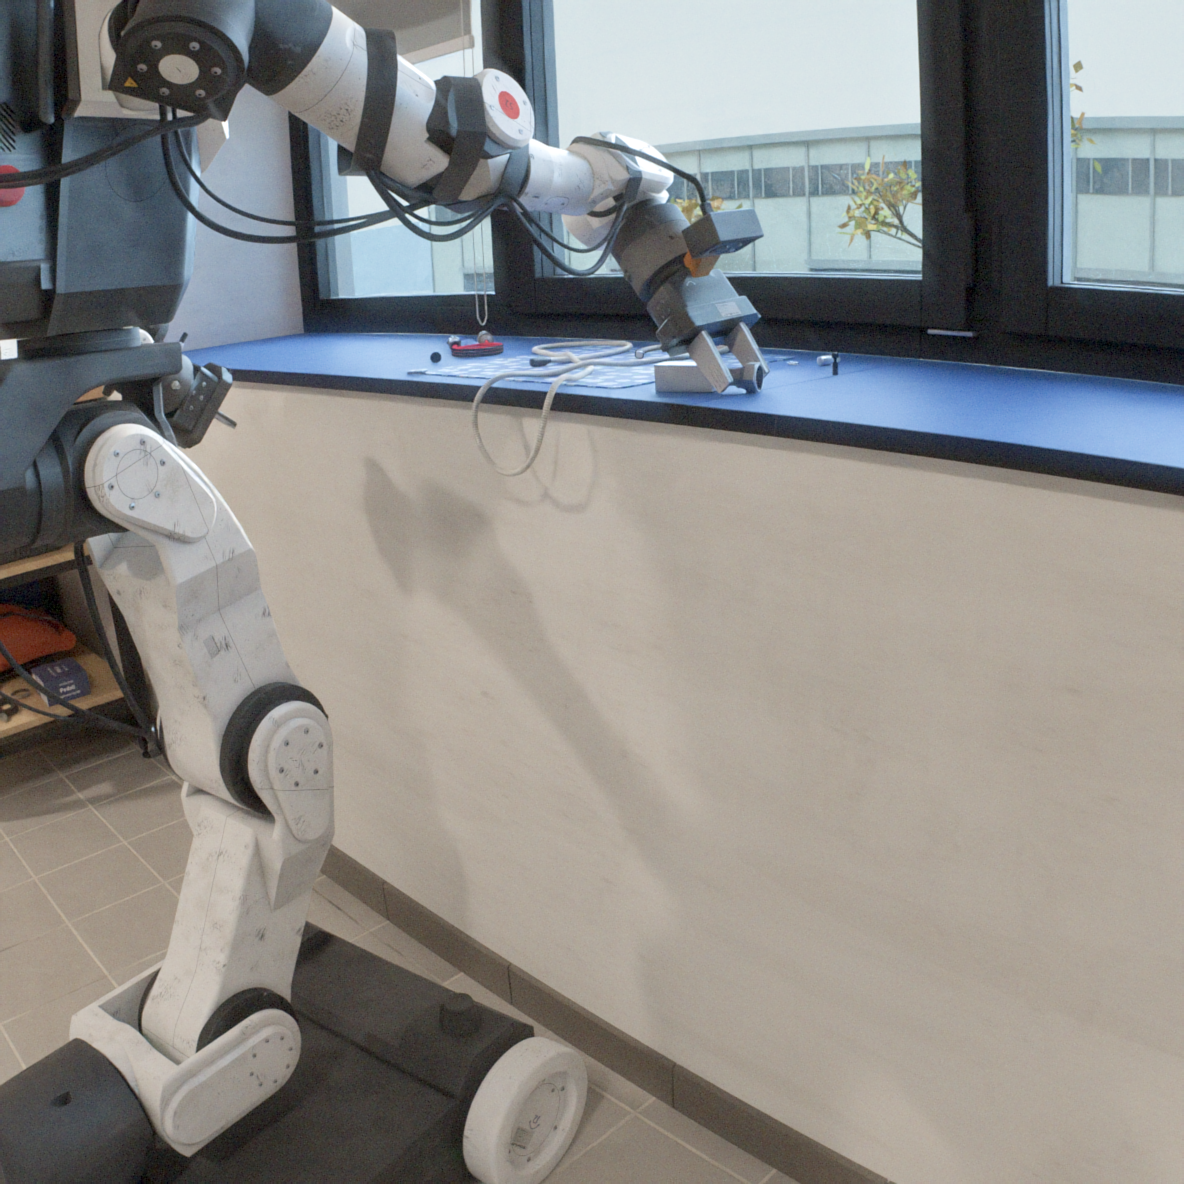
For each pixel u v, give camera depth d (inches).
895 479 35.39
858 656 38.36
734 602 41.90
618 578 46.20
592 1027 56.43
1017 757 34.66
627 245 42.62
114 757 95.06
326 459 61.00
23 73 27.61
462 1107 46.21
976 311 49.57
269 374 62.23
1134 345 44.47
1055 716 33.28
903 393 41.46
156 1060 39.15
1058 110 44.16
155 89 27.05
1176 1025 32.29
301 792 42.49
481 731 56.75
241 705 41.36
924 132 47.79
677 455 42.00
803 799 41.97
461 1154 46.60
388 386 53.60
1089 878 33.66
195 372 52.60
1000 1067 38.09
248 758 40.80
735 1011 48.25
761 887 44.91
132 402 36.29
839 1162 45.34
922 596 35.81
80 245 30.34
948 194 47.92
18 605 101.09
